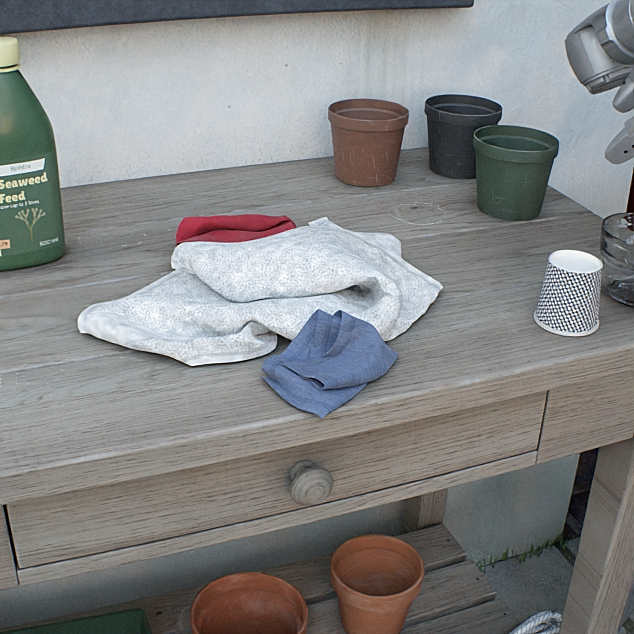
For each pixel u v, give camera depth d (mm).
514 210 1078
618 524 1013
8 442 680
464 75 1296
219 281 874
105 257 968
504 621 1337
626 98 839
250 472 784
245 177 1187
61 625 1241
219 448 709
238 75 1174
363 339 788
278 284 853
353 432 752
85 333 827
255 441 719
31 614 1426
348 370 752
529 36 1308
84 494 731
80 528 744
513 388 800
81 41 1078
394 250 929
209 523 792
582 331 847
